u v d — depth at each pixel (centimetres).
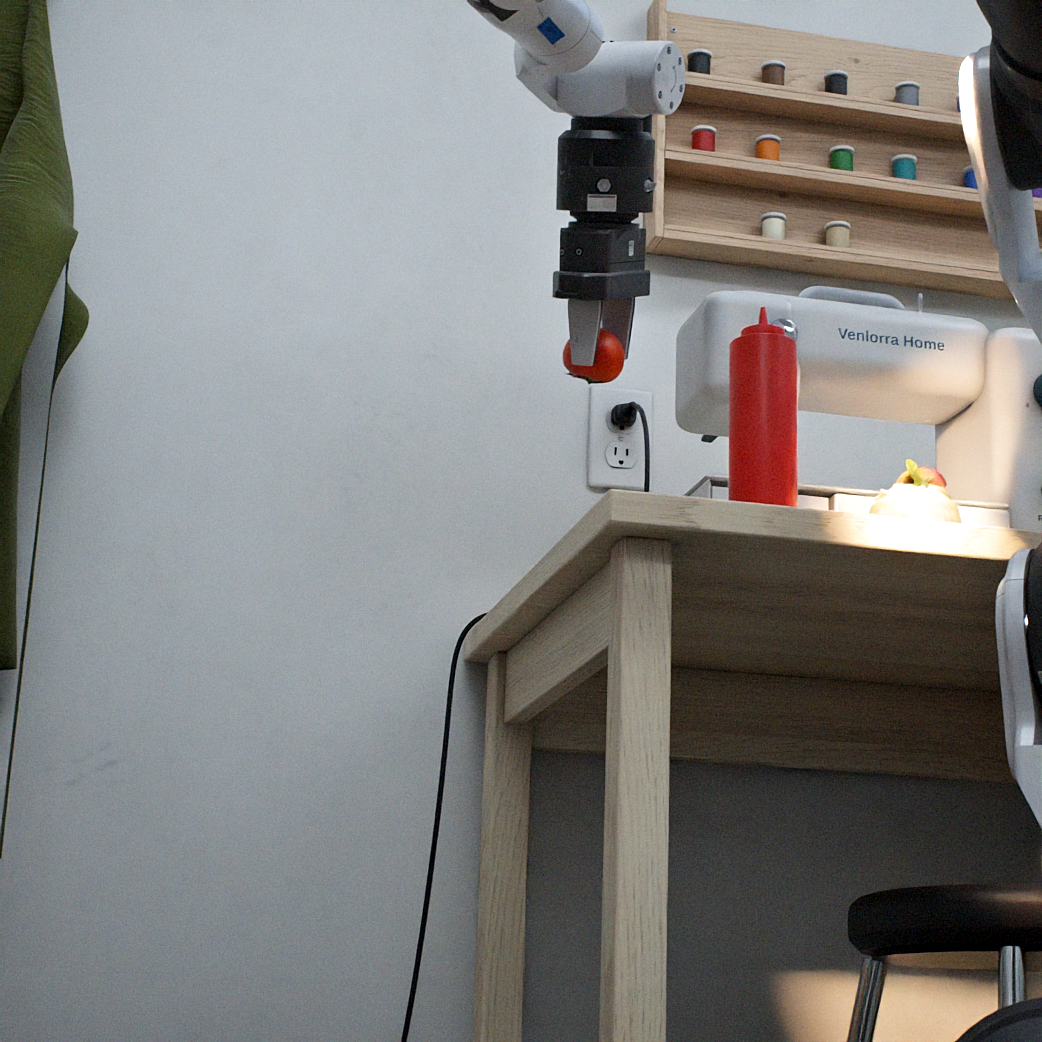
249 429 204.2
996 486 185.0
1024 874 211.8
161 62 213.0
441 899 195.9
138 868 189.6
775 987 201.7
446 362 211.6
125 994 186.2
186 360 204.6
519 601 178.9
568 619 173.0
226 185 210.9
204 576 198.9
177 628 196.8
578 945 198.0
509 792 193.1
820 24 235.1
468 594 205.1
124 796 191.1
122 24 213.1
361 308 210.9
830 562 160.3
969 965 177.5
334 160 214.8
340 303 210.5
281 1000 189.5
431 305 213.0
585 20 169.5
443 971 194.0
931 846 210.1
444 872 196.7
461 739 200.8
